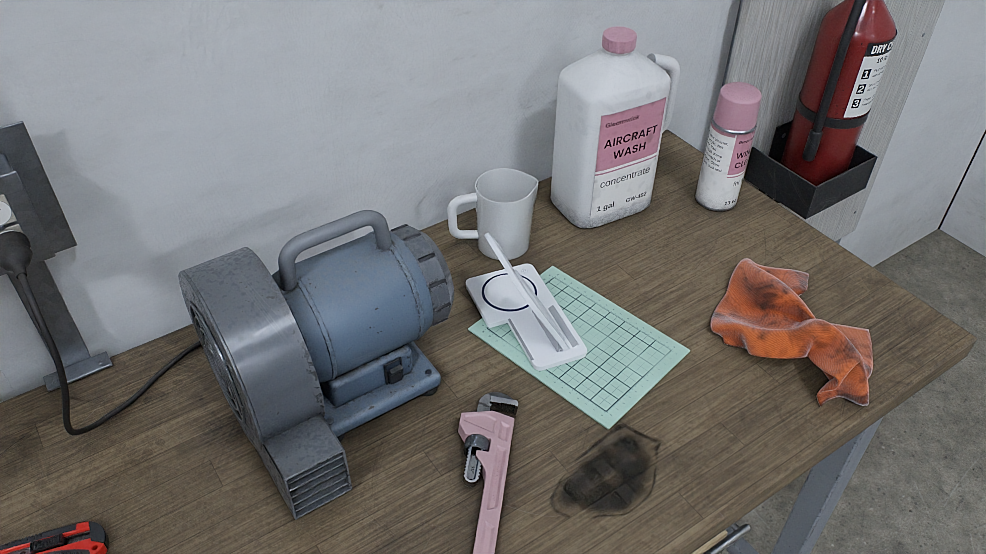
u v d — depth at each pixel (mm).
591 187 1223
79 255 1007
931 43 1954
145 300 1100
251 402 826
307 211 1171
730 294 1168
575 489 938
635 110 1160
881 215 2390
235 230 1120
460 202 1170
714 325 1112
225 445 979
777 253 1241
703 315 1144
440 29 1123
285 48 1005
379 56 1091
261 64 999
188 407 1019
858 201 2128
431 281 955
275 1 963
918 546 1892
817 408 1027
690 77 1499
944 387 2239
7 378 1051
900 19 1719
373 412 982
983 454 2079
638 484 944
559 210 1308
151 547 881
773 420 1013
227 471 952
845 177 1620
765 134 1675
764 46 1497
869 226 2386
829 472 1358
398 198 1258
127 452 970
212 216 1086
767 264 1223
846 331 1120
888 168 2227
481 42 1175
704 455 974
